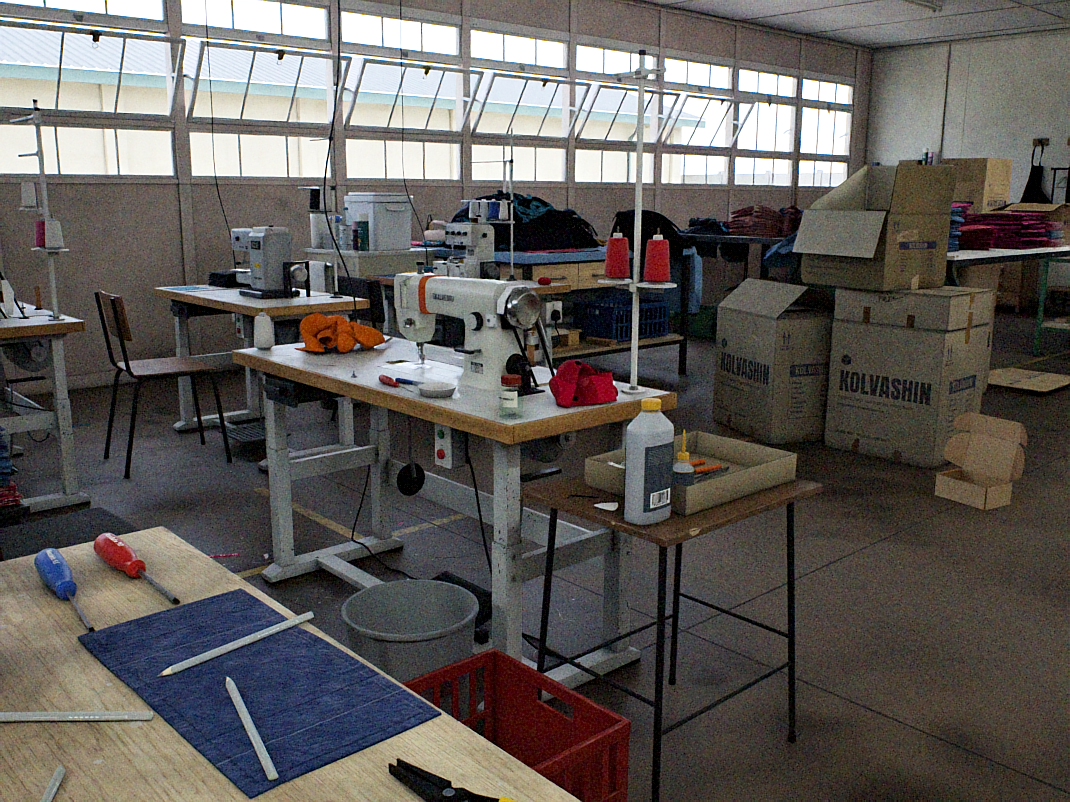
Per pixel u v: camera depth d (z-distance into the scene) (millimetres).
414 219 7675
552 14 8277
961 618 2873
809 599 3007
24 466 4412
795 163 10987
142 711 804
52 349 3705
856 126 11745
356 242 5883
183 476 4274
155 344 6453
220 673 880
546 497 1993
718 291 10440
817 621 2852
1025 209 5807
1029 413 5606
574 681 2433
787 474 2099
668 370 6916
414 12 7355
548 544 2059
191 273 6523
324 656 915
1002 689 2456
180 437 4954
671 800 2003
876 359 4570
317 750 760
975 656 2634
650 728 2275
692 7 9238
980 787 2046
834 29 10380
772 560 3329
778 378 4803
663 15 9165
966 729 2271
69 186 5933
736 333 5088
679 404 5798
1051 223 5602
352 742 772
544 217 6227
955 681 2498
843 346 4689
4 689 852
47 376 6027
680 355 6745
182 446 4779
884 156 11805
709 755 2165
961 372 4478
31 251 5849
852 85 11548
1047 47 10258
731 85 10038
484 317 2413
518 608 2265
